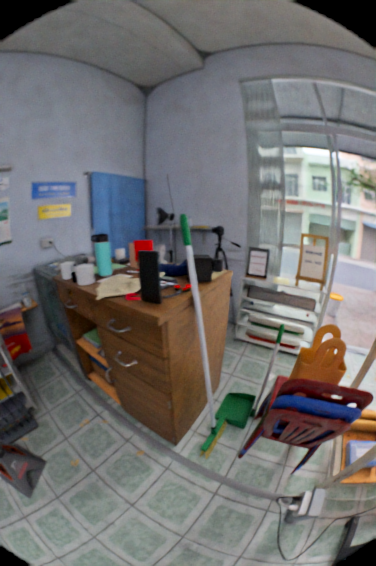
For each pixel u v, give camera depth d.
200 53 0.995
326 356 0.600
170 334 0.566
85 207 1.675
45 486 0.421
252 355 1.623
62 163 1.286
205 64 1.123
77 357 1.216
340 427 0.345
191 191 1.962
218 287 0.843
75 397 1.119
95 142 1.485
